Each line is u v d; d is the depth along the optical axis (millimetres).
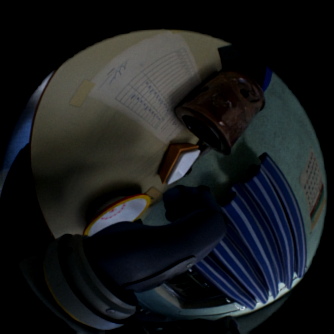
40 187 59
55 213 104
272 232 260
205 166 471
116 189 210
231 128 89
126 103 80
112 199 200
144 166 221
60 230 135
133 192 282
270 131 238
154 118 128
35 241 79
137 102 88
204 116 85
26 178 76
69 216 141
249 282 240
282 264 169
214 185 462
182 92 105
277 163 258
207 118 85
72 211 141
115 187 202
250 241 245
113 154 134
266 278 173
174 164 231
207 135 170
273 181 209
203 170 479
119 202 167
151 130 146
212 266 372
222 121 85
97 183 152
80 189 128
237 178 398
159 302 918
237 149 373
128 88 63
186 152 204
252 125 294
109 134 102
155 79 67
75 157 87
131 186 248
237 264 295
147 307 1256
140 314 1483
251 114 74
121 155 148
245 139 338
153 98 94
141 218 641
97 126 81
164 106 116
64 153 70
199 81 91
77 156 89
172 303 782
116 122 95
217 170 444
